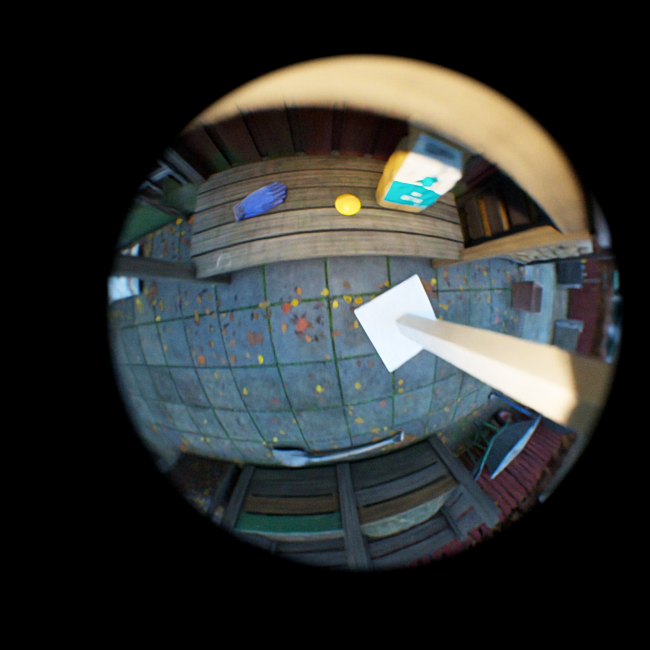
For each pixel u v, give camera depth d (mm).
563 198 83
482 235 696
